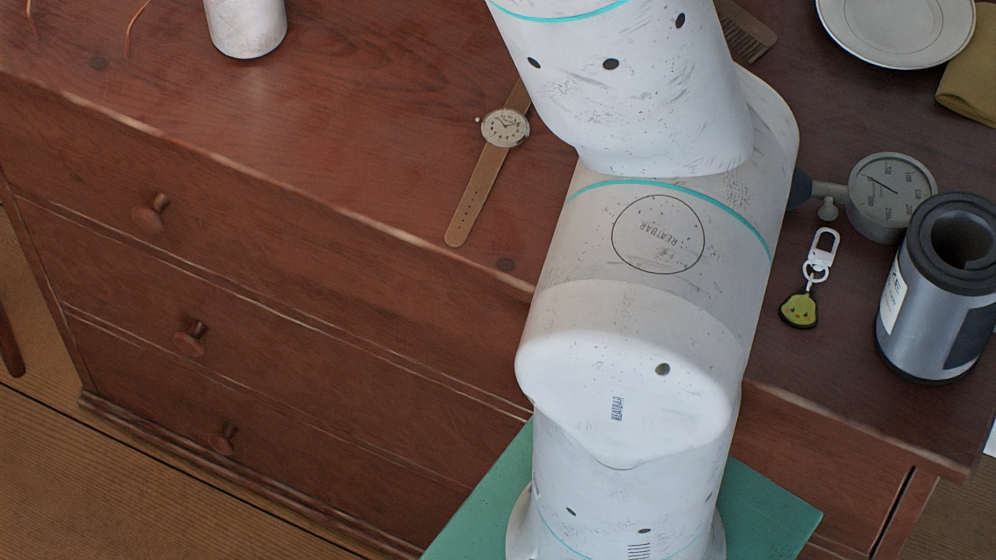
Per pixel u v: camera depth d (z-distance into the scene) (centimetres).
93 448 224.4
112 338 195.4
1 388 229.0
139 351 194.6
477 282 139.0
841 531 150.7
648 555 112.5
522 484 129.9
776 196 95.8
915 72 146.5
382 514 200.6
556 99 86.1
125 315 187.7
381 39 148.7
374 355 166.1
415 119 144.4
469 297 147.4
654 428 93.0
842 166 141.7
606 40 81.5
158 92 146.2
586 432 95.8
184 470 222.8
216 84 146.5
